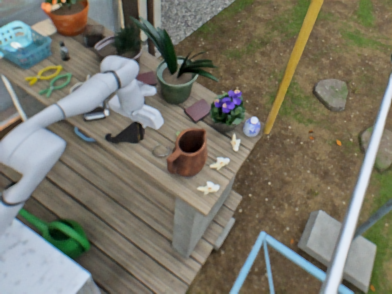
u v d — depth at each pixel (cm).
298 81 326.2
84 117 123.3
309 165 260.0
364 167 69.3
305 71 339.6
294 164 257.2
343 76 349.4
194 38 332.8
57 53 144.1
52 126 159.1
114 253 158.6
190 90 140.5
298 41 105.8
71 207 168.0
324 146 277.1
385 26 448.2
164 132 129.7
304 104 305.9
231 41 344.0
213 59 318.1
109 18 233.4
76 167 182.6
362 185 65.8
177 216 135.5
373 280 210.7
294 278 200.1
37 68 136.0
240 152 131.9
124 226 167.9
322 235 213.9
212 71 306.4
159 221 173.7
